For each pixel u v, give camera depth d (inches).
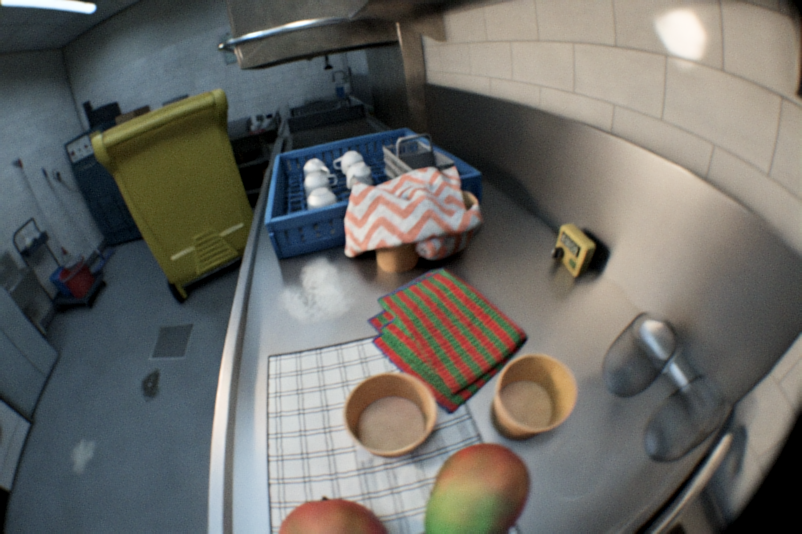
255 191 113.68
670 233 9.14
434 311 16.26
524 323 14.42
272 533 6.79
